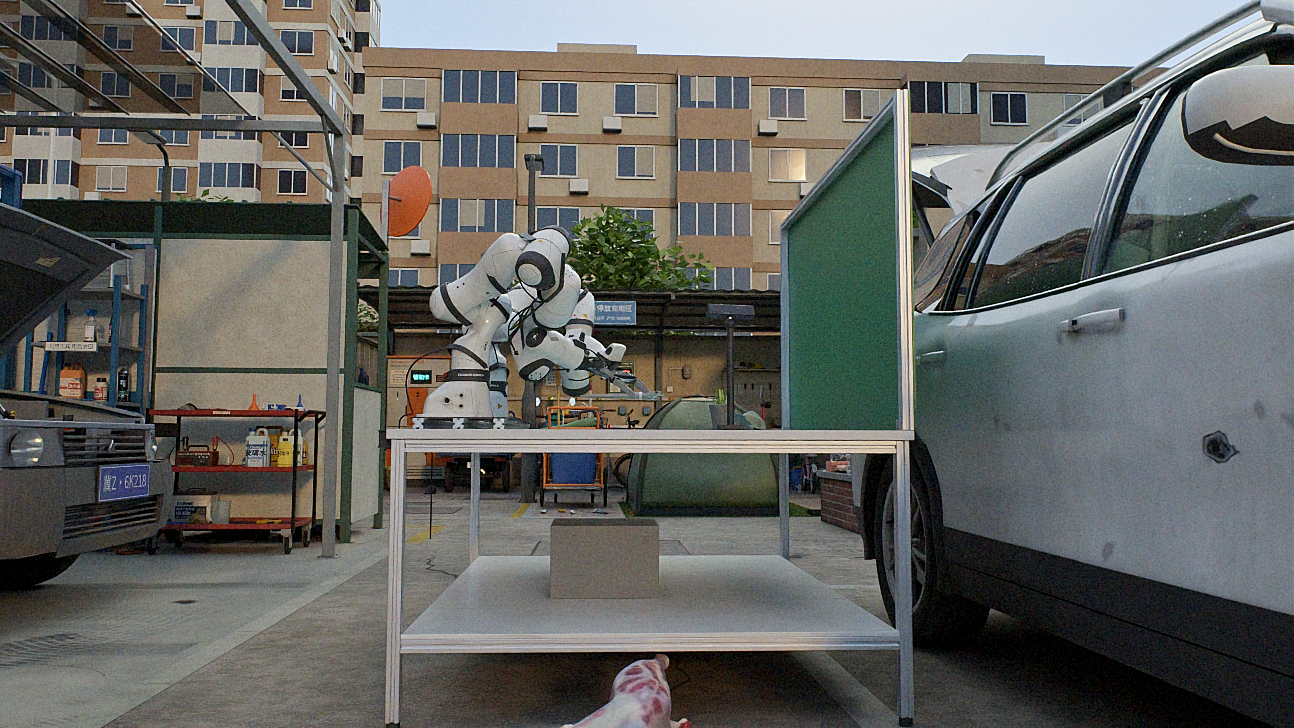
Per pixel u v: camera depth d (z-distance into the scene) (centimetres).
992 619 387.6
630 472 1036.2
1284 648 156.1
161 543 655.5
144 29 461.4
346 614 394.4
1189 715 253.3
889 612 358.8
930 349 315.6
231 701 264.0
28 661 310.3
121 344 617.3
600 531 293.5
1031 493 247.7
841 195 322.1
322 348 670.9
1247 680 166.3
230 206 679.6
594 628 246.4
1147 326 192.1
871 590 461.0
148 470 422.3
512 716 250.6
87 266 451.0
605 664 308.5
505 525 798.1
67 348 608.3
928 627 322.8
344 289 674.9
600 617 261.5
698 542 671.8
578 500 1121.7
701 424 940.0
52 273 442.5
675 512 898.0
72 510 414.6
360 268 788.1
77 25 448.9
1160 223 224.0
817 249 356.7
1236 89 137.1
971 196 382.0
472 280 282.6
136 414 468.0
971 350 279.5
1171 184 224.5
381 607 410.9
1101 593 210.9
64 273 448.3
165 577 496.8
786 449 245.8
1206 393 175.3
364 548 629.5
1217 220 259.6
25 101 563.7
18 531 338.2
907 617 244.1
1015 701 266.4
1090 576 215.2
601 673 296.7
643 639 240.6
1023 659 317.3
